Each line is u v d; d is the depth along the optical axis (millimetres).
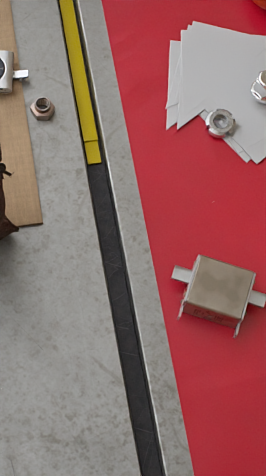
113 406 776
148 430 787
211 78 882
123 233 827
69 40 904
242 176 856
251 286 790
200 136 865
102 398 777
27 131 847
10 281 803
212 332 804
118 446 765
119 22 899
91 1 905
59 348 788
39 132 853
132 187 843
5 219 789
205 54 891
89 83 893
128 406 777
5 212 819
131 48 890
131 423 772
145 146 857
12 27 883
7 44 876
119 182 843
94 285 809
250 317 811
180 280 799
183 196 843
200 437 772
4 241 815
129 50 889
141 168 849
